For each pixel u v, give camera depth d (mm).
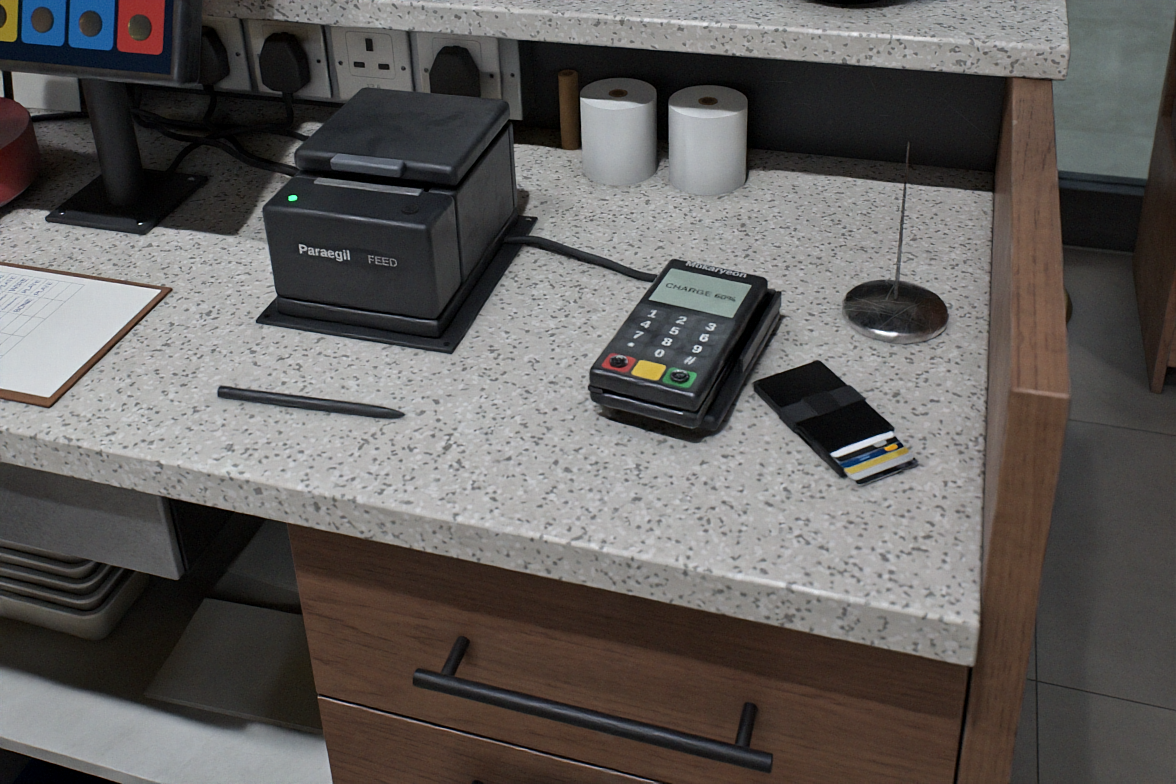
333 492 853
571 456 872
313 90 1351
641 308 945
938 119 1194
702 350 895
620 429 895
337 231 981
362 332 1011
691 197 1185
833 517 807
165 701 1207
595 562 800
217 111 1415
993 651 756
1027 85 1011
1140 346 2449
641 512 821
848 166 1222
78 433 923
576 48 1284
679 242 1115
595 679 875
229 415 933
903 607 740
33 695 1222
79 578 1230
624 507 826
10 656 1266
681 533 802
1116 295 2604
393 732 972
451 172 996
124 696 1215
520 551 817
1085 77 3548
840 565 771
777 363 953
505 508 831
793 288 1041
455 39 1269
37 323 1047
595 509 825
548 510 827
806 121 1238
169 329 1037
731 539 795
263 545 1375
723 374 900
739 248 1101
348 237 980
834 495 825
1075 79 3540
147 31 999
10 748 1186
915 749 809
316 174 1042
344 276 998
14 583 1251
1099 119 3314
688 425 863
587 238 1129
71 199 1235
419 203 985
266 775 1130
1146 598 1903
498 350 986
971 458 849
